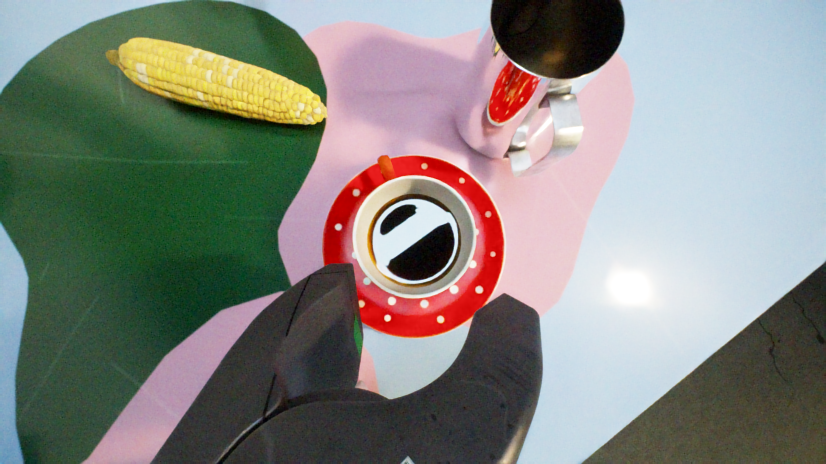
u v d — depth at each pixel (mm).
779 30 284
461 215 198
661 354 245
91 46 281
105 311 250
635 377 243
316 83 277
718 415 925
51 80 277
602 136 270
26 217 260
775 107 274
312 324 110
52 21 285
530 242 257
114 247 257
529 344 96
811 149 268
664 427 920
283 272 254
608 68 279
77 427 238
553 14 203
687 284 253
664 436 917
